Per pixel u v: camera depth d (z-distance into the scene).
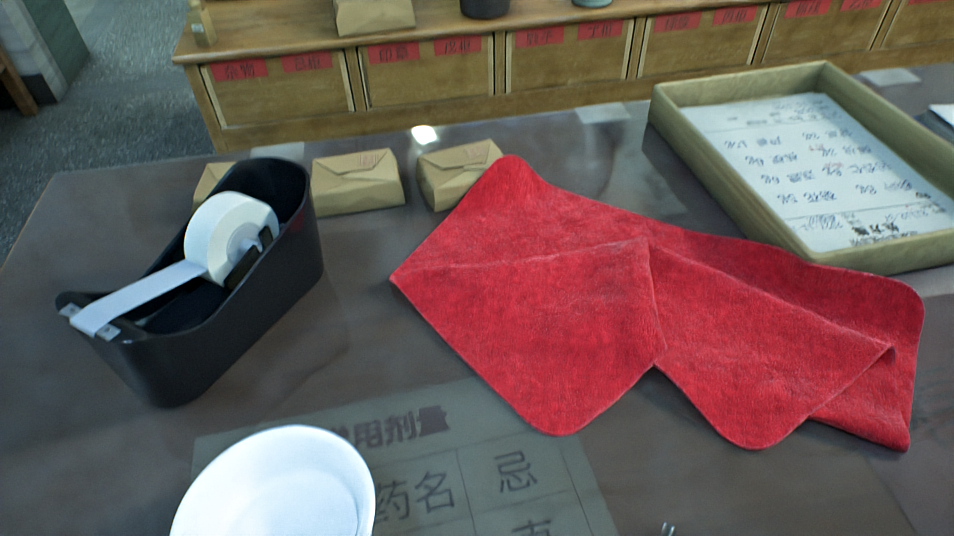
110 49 3.030
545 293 0.398
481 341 0.379
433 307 0.397
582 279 0.404
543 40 1.029
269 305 0.379
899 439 0.316
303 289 0.407
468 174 0.476
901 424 0.324
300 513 0.295
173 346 0.315
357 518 0.287
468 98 1.078
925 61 1.213
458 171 0.478
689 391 0.341
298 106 1.028
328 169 0.486
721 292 0.392
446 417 0.343
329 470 0.301
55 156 2.331
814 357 0.356
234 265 0.367
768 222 0.416
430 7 1.044
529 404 0.345
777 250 0.403
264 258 0.354
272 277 0.369
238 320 0.356
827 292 0.388
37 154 2.345
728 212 0.462
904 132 0.497
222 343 0.352
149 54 2.975
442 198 0.469
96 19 3.321
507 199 0.478
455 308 0.394
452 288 0.401
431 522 0.300
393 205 0.483
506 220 0.465
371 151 0.502
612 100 1.137
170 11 3.375
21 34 2.439
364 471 0.279
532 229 0.456
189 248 0.351
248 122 1.031
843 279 0.380
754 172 0.487
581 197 0.482
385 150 0.502
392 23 0.965
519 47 1.030
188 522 0.268
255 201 0.365
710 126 0.538
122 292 0.323
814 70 0.572
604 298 0.386
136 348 0.298
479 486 0.313
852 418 0.324
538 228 0.456
